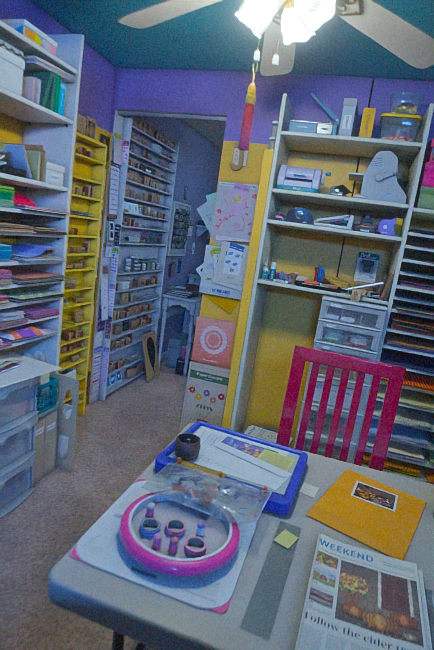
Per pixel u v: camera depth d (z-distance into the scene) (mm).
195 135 4178
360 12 1292
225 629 682
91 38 2294
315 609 718
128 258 3310
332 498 1096
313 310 2586
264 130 2506
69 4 1935
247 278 2310
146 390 3615
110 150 2813
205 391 2833
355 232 2113
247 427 2731
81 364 2921
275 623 706
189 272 4781
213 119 2618
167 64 2538
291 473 1144
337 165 2418
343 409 2219
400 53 1457
